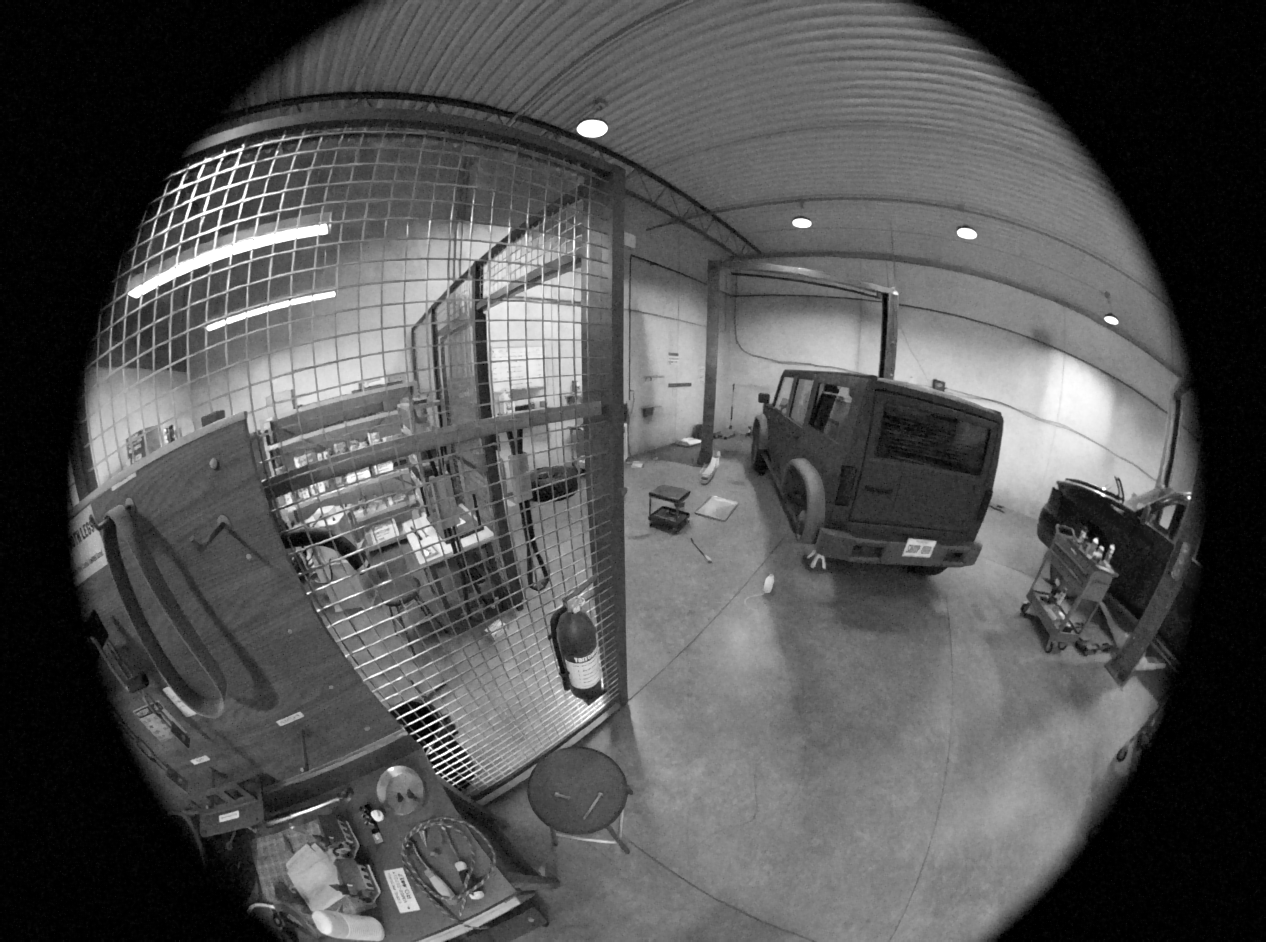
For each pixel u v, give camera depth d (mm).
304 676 346
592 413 964
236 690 201
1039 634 1234
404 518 3381
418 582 1848
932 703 1228
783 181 3064
